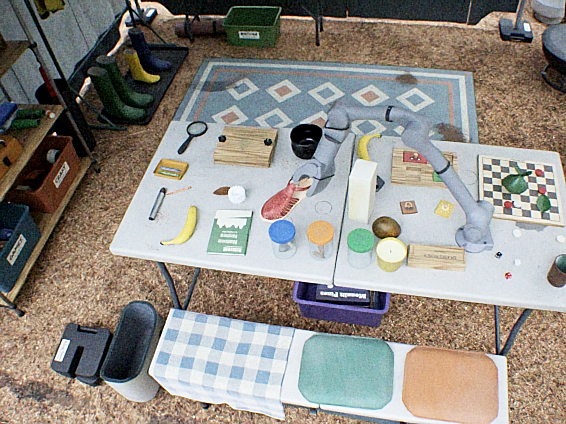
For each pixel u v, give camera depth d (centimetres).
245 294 228.2
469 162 170.0
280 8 353.1
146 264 244.0
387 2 349.3
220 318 173.9
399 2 348.1
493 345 200.3
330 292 209.2
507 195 157.9
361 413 149.5
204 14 390.3
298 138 181.1
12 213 240.8
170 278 181.3
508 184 156.3
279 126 298.4
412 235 153.1
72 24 317.5
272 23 365.0
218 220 162.9
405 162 171.1
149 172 181.8
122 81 311.9
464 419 141.9
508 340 162.9
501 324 205.8
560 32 289.4
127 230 165.3
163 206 170.5
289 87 321.6
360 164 145.8
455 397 145.9
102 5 348.0
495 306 187.7
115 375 196.1
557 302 133.4
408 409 146.3
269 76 331.4
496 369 150.9
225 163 179.3
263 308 222.8
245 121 304.3
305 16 373.4
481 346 200.7
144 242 161.4
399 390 151.9
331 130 144.1
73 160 267.9
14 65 268.7
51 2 250.5
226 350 166.0
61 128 278.8
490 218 139.9
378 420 177.7
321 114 301.6
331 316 210.5
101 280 240.3
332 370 155.8
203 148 187.0
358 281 145.0
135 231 164.7
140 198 174.0
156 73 347.5
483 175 164.2
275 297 225.8
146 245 160.5
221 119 307.7
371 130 288.6
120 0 370.6
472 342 202.3
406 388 150.1
